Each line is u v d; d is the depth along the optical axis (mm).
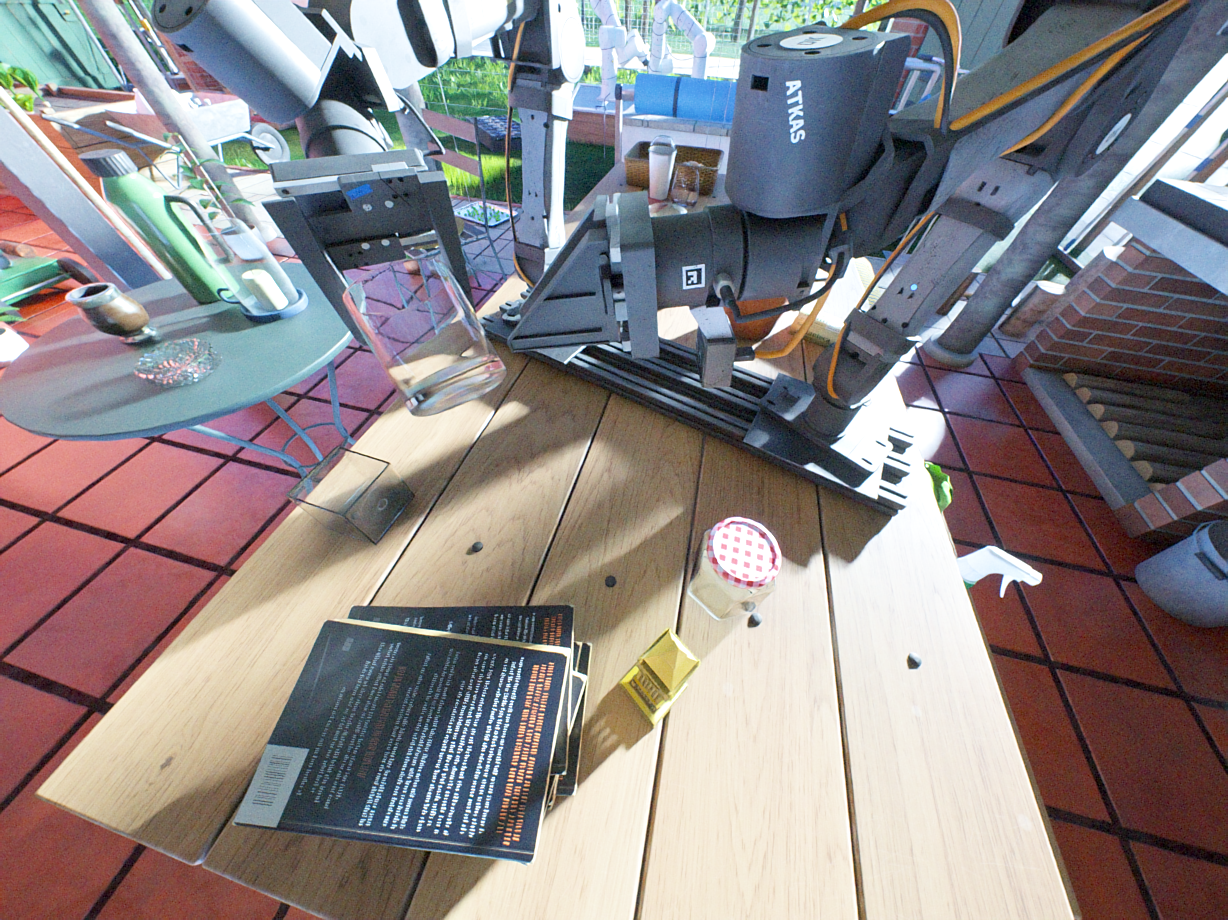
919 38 3173
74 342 752
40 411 633
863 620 428
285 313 828
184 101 2822
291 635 393
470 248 2655
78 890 743
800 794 331
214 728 341
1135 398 1746
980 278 2708
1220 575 1055
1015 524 1393
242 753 331
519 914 281
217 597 413
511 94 485
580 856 301
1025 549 1328
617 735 352
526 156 525
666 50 3166
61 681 962
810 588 449
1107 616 1188
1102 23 237
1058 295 2014
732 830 314
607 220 216
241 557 1191
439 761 237
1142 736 987
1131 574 1283
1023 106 237
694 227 220
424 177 279
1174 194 1355
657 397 607
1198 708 1033
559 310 248
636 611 424
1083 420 1705
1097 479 1524
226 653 380
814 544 486
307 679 251
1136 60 240
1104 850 845
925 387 1884
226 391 682
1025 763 592
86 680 966
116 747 329
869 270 1375
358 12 282
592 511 504
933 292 388
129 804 307
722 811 322
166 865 771
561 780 299
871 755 350
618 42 2964
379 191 272
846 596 445
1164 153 2636
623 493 524
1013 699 1031
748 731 358
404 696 253
